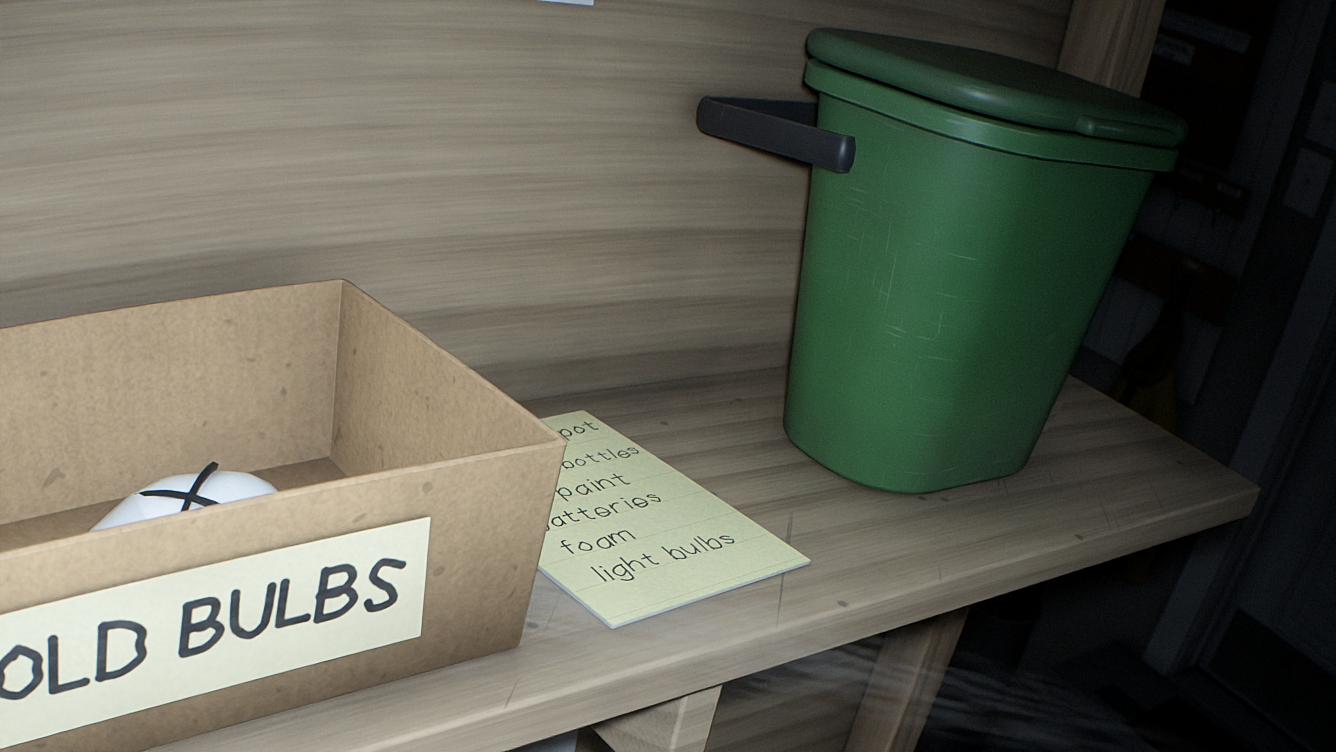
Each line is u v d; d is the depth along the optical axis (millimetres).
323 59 394
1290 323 1830
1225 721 2191
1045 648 2575
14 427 399
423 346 391
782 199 537
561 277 506
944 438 482
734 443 524
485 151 449
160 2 353
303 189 423
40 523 417
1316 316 1780
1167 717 2166
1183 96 1850
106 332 397
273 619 324
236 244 424
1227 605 2220
